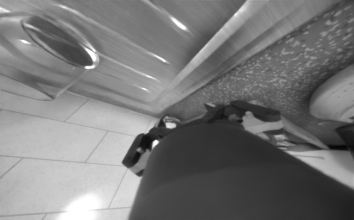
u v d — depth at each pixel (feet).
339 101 0.325
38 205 0.554
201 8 0.241
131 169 0.260
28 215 0.527
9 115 0.644
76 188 0.647
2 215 0.494
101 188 0.703
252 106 0.291
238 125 0.236
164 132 0.316
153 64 0.430
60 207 0.586
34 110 0.710
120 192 0.742
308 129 0.770
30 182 0.574
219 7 0.235
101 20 0.302
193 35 0.299
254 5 0.216
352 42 0.247
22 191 0.549
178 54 0.366
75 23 0.323
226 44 0.293
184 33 0.293
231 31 0.263
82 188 0.660
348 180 0.872
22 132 0.639
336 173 0.929
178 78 0.475
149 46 0.356
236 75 0.400
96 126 0.850
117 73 0.528
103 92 0.739
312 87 0.394
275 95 0.472
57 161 0.658
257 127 0.236
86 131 0.802
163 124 0.549
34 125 0.678
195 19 0.263
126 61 0.439
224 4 0.229
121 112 1.006
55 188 0.607
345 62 0.291
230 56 0.324
